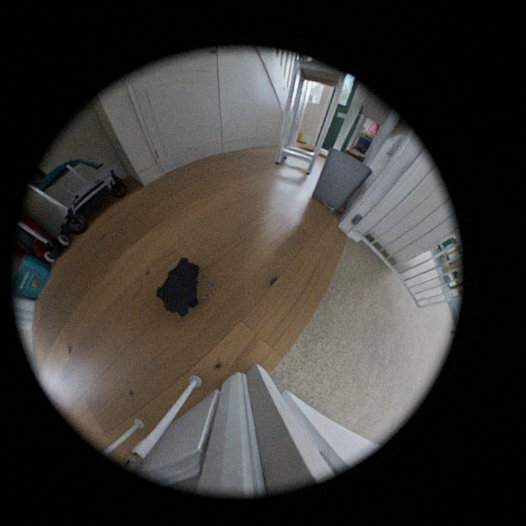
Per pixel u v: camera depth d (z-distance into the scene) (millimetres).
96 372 204
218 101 461
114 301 323
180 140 592
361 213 345
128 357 250
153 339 283
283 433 57
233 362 267
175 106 357
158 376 238
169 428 147
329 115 301
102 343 255
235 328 306
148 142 459
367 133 393
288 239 432
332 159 337
